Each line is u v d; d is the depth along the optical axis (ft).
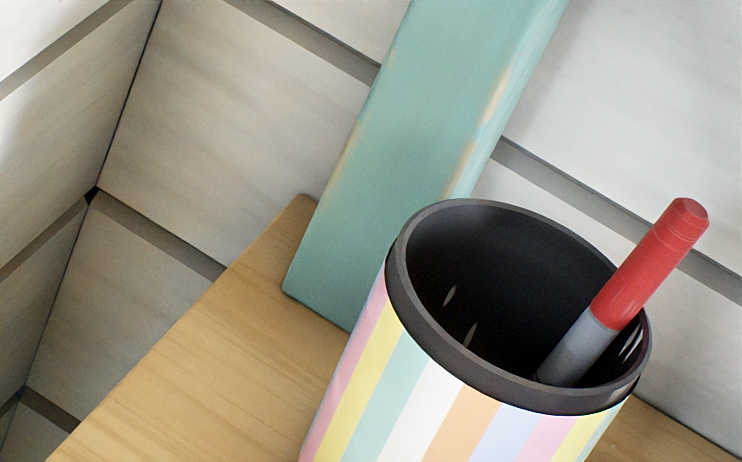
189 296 2.645
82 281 2.727
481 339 2.089
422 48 2.059
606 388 1.816
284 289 2.293
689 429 2.357
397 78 2.090
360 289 2.238
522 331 2.062
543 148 2.282
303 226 2.410
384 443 1.895
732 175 2.182
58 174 2.457
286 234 2.388
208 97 2.482
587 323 1.927
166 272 2.646
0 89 2.121
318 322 2.281
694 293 2.271
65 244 2.663
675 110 2.180
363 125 2.137
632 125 2.214
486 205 1.984
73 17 2.183
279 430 2.125
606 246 2.300
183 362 2.160
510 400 1.801
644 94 2.190
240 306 2.260
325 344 2.255
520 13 1.986
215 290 2.268
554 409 1.807
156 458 2.037
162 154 2.558
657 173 2.226
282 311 2.276
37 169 2.368
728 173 2.183
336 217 2.210
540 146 2.283
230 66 2.444
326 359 2.236
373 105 2.119
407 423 1.865
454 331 2.090
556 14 2.100
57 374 2.832
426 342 1.820
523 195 2.324
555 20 2.123
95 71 2.363
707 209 2.215
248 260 2.328
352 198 2.187
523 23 1.989
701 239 2.236
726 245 2.224
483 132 2.082
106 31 2.317
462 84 2.055
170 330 2.194
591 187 2.275
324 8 2.341
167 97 2.513
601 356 1.977
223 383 2.154
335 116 2.402
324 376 2.213
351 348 1.950
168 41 2.473
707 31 2.120
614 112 2.218
